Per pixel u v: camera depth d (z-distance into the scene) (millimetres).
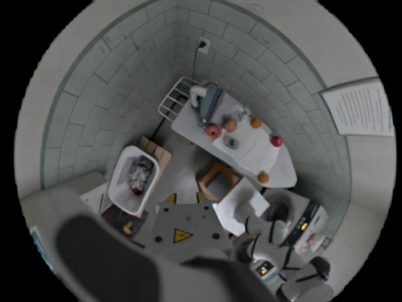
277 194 1356
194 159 1523
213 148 651
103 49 154
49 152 129
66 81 101
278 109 620
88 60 133
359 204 401
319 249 653
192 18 262
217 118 637
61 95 110
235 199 739
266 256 339
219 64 545
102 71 224
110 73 268
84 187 329
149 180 1013
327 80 207
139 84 503
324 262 98
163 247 62
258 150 703
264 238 420
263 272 740
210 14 220
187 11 219
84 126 289
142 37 253
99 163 515
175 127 603
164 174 1474
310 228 698
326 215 778
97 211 503
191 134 622
